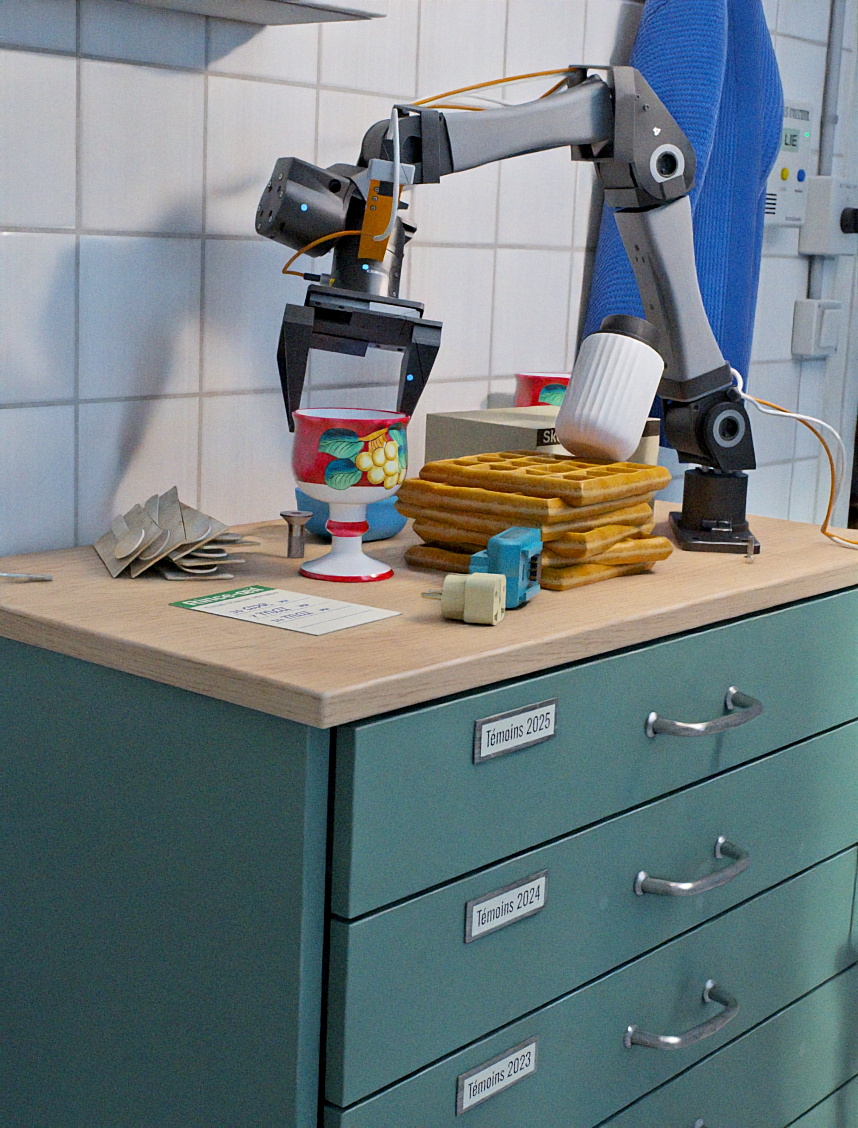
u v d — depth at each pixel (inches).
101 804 50.45
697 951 60.73
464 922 49.75
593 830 54.28
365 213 58.26
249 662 46.38
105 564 58.86
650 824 56.90
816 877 67.17
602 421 61.81
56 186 59.18
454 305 76.32
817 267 99.60
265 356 67.97
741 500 68.37
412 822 47.17
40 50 57.89
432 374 75.89
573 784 53.00
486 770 49.42
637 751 55.56
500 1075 52.23
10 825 53.50
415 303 58.93
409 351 58.67
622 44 82.84
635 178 63.63
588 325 82.89
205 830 47.61
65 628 50.05
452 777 48.24
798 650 63.04
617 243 81.44
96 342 61.51
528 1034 53.25
